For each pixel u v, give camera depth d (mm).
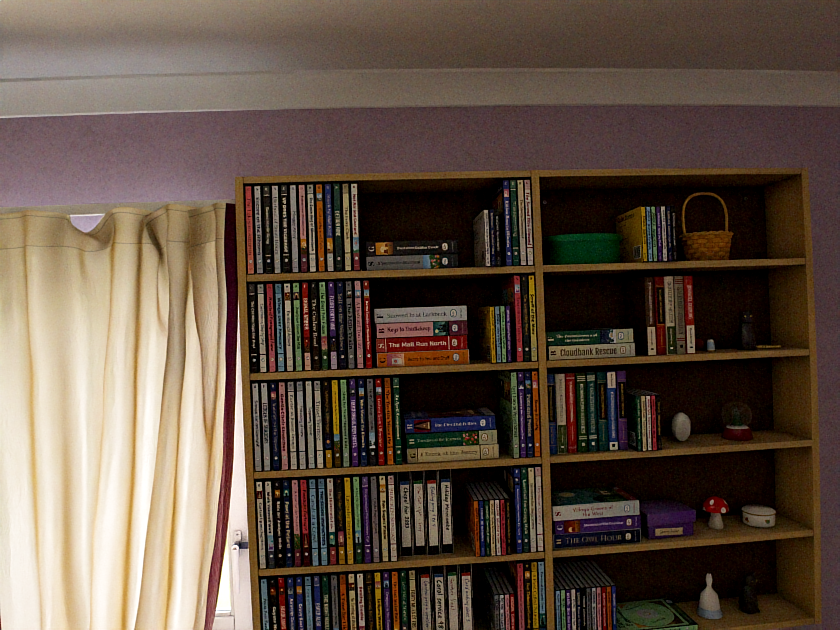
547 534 1316
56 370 1274
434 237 1444
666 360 1338
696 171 1346
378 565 1292
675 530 1362
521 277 1317
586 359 1326
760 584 1492
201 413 1356
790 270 1415
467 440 1317
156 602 1256
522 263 1318
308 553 1282
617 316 1472
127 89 1389
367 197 1434
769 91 1499
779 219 1447
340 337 1290
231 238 1280
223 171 1418
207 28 1177
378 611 1291
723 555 1486
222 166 1418
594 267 1328
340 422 1326
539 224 1320
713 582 1484
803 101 1509
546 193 1463
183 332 1279
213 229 1298
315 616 1283
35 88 1371
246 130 1423
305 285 1287
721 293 1491
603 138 1480
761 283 1498
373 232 1435
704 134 1497
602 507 1335
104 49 1241
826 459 1512
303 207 1288
